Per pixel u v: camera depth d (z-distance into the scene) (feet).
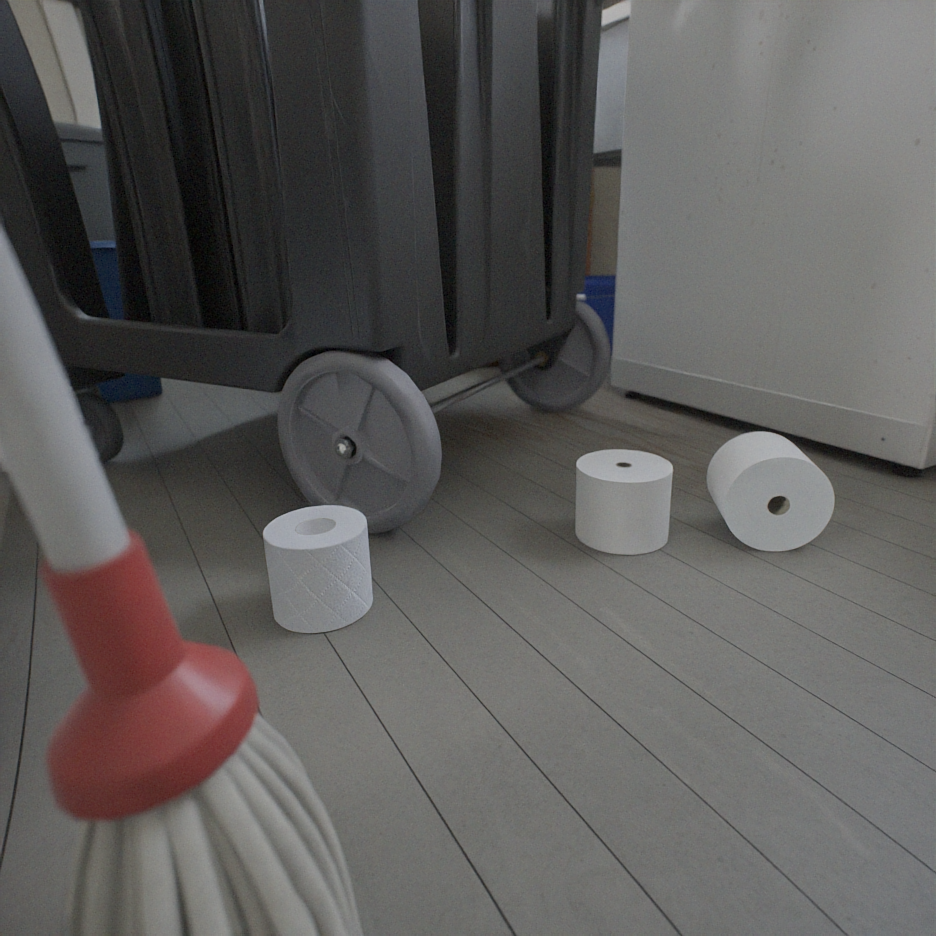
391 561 2.786
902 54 3.172
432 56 3.384
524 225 3.593
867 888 1.458
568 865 1.487
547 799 1.649
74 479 0.707
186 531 3.120
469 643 2.240
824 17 3.421
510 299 3.593
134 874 0.777
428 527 3.082
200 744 0.785
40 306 3.659
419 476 2.757
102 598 0.739
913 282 3.260
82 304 4.124
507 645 2.225
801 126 3.585
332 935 0.917
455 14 2.895
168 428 4.690
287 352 2.893
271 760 0.936
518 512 3.213
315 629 2.313
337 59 2.359
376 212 2.510
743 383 4.172
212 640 2.305
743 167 3.909
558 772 1.725
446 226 3.621
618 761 1.755
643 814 1.605
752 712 1.917
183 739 0.778
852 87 3.352
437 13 3.310
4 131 3.350
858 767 1.736
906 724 1.877
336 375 2.875
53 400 0.683
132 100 3.306
